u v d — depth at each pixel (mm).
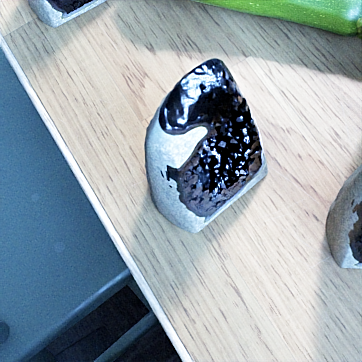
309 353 432
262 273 454
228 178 462
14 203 817
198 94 389
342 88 492
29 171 829
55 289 772
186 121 395
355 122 481
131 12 543
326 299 442
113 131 508
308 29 513
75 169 504
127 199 488
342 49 503
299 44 510
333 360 429
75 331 1217
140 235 477
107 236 784
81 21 547
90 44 538
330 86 494
